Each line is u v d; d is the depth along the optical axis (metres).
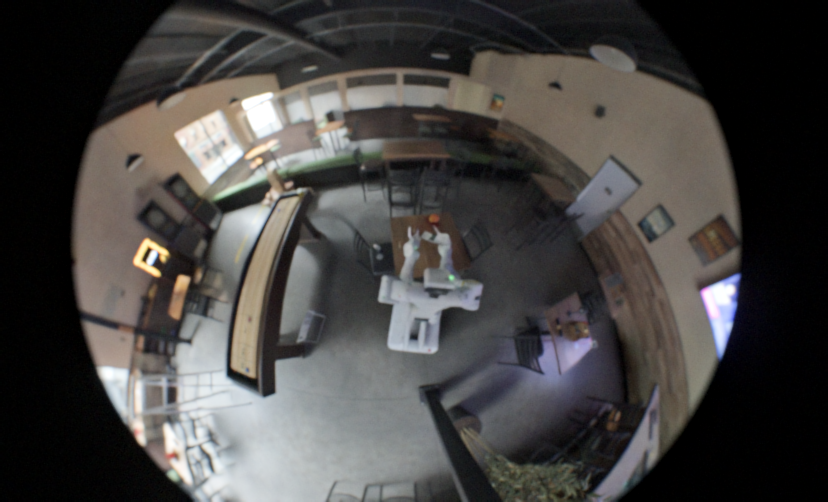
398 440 0.834
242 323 0.870
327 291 1.898
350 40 2.957
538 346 1.088
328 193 3.108
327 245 2.326
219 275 1.782
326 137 5.748
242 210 2.910
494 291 1.941
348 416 0.988
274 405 0.846
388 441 0.820
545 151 3.028
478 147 5.119
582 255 2.286
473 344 1.545
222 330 1.228
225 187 2.901
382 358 1.462
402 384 1.286
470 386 1.236
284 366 1.225
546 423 0.650
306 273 2.027
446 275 0.596
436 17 1.499
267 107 3.884
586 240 2.240
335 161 2.817
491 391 1.161
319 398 1.073
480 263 2.202
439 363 1.433
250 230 2.487
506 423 0.838
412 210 2.806
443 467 0.545
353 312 1.764
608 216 1.566
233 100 1.439
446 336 1.621
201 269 1.357
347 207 2.835
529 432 0.648
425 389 1.240
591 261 2.089
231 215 2.817
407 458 0.663
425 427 0.948
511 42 1.796
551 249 2.374
